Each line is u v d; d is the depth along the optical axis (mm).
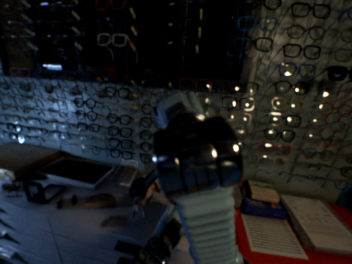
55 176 860
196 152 116
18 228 740
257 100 749
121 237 598
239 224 677
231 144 115
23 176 851
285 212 691
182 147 118
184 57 726
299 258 542
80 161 1053
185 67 742
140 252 314
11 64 972
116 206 730
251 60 681
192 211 146
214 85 742
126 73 804
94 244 651
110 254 652
